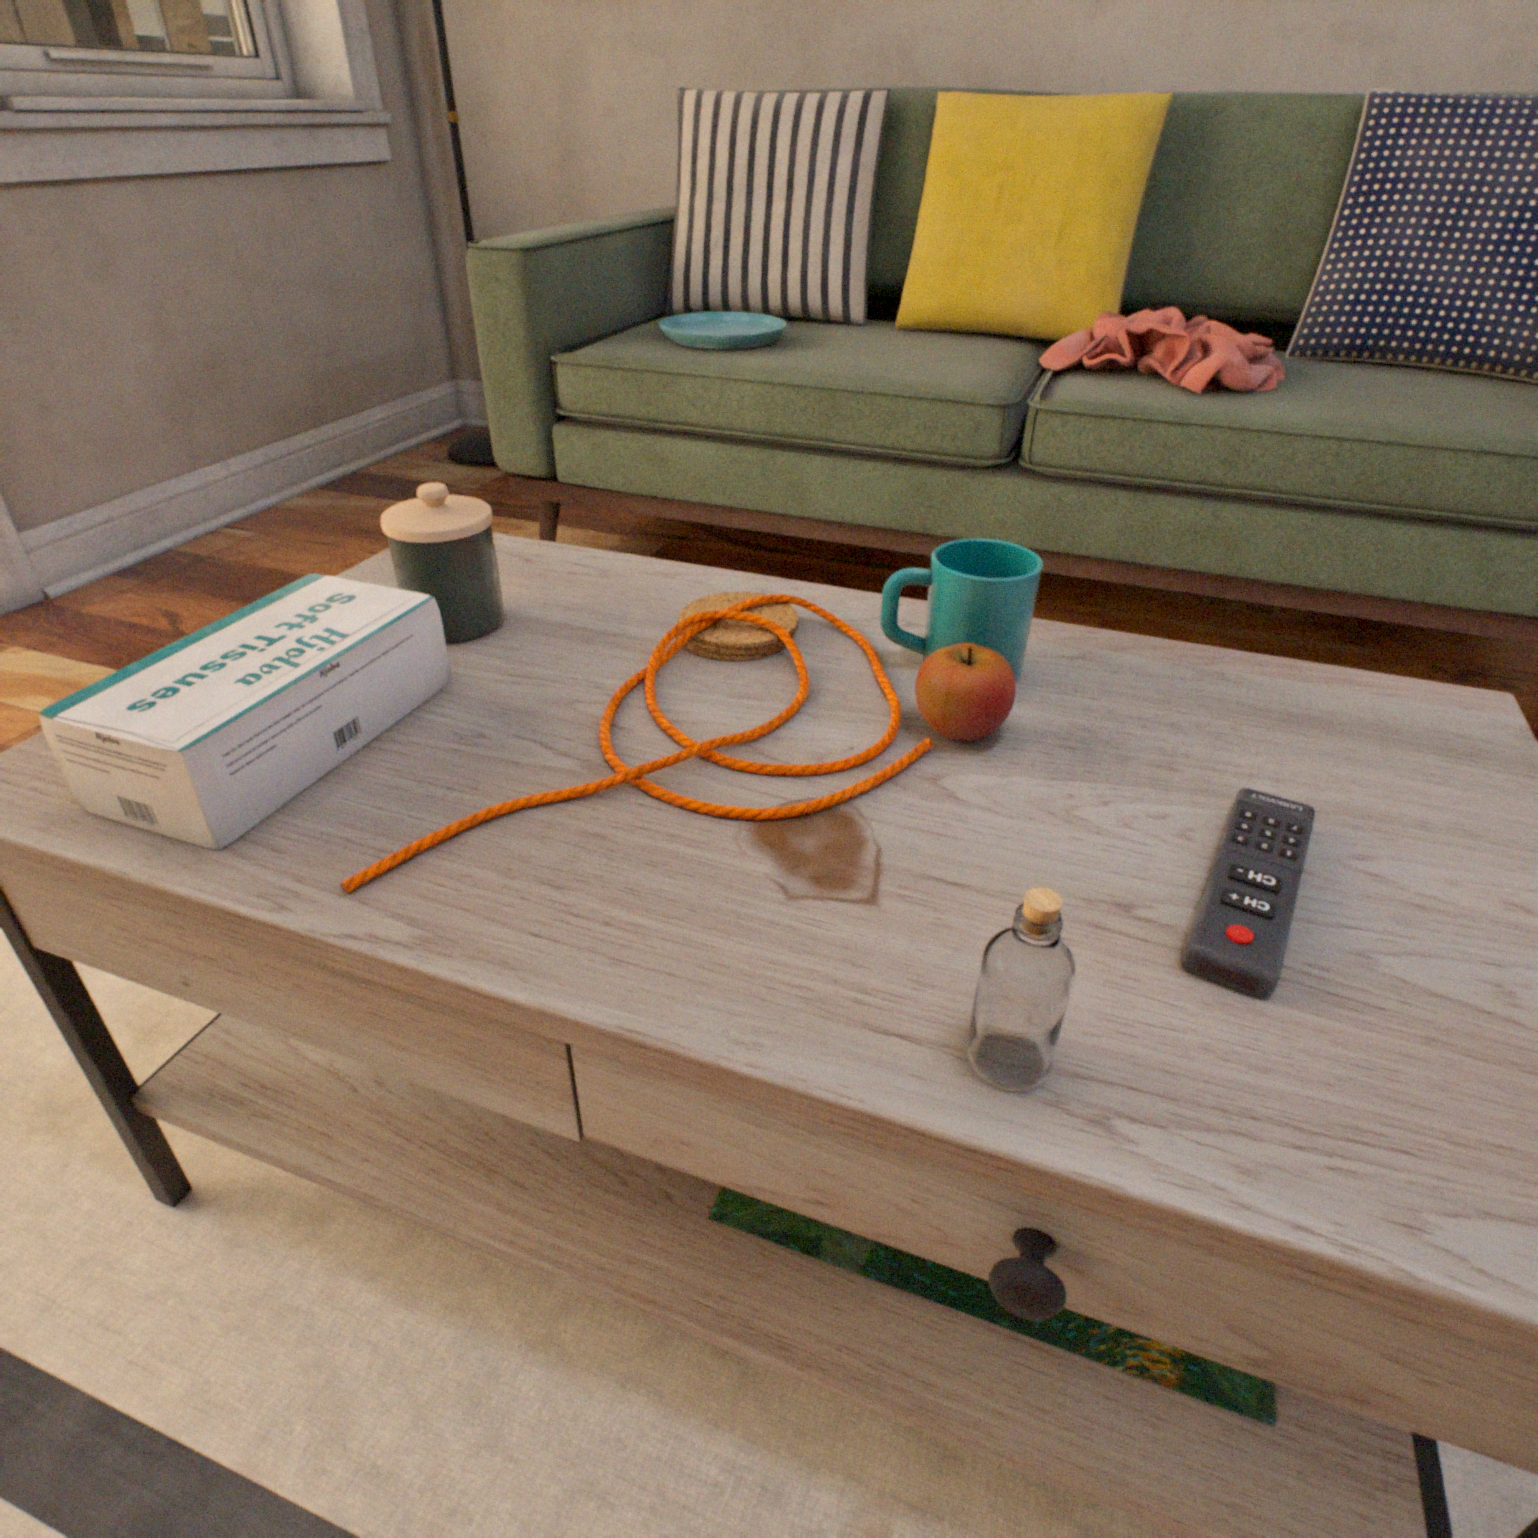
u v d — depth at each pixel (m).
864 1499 0.691
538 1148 0.763
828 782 0.653
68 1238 0.845
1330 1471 0.586
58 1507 0.683
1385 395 1.551
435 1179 0.740
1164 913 0.549
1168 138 1.821
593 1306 0.801
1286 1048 0.471
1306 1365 0.442
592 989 0.499
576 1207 0.722
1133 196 1.762
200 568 2.068
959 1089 0.450
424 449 2.794
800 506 1.779
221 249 2.157
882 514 1.731
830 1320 0.656
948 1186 0.467
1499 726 0.721
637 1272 0.682
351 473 2.607
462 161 2.390
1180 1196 0.406
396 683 0.701
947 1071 0.458
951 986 0.502
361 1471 0.703
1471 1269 0.382
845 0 2.133
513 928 0.535
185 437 2.168
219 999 0.635
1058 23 2.025
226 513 2.290
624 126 2.426
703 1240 0.702
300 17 2.326
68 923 0.656
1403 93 1.639
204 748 0.561
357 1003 0.575
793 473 1.751
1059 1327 0.653
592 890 0.561
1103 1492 0.577
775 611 0.832
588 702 0.738
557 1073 0.538
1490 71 1.837
